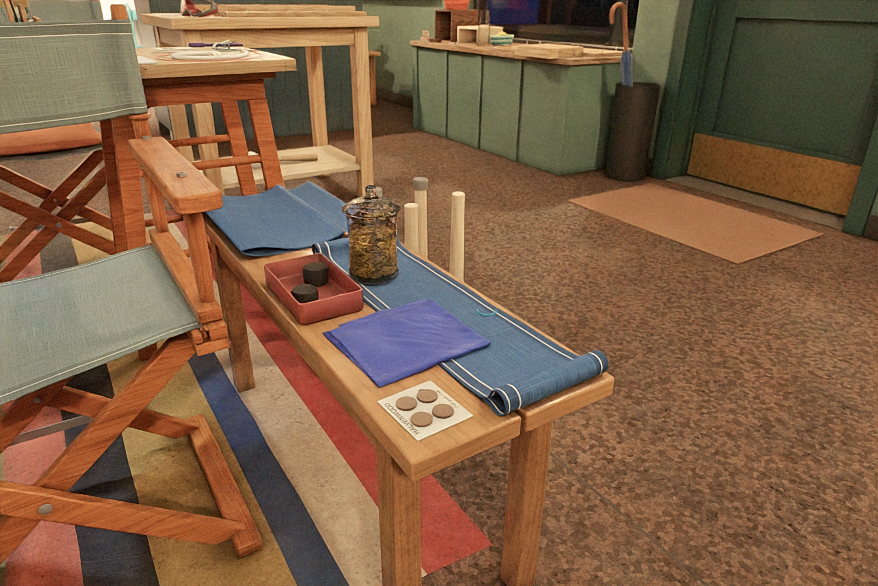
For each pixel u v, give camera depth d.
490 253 2.309
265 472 1.237
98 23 0.973
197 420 1.346
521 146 3.549
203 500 1.167
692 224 2.613
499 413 0.687
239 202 1.363
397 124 4.631
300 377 1.546
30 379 0.799
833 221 2.665
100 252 2.283
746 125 2.999
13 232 2.131
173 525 0.989
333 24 2.442
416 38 4.997
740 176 3.065
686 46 2.980
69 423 1.196
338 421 1.388
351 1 4.107
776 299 1.975
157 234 1.129
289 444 1.315
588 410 1.434
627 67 3.012
